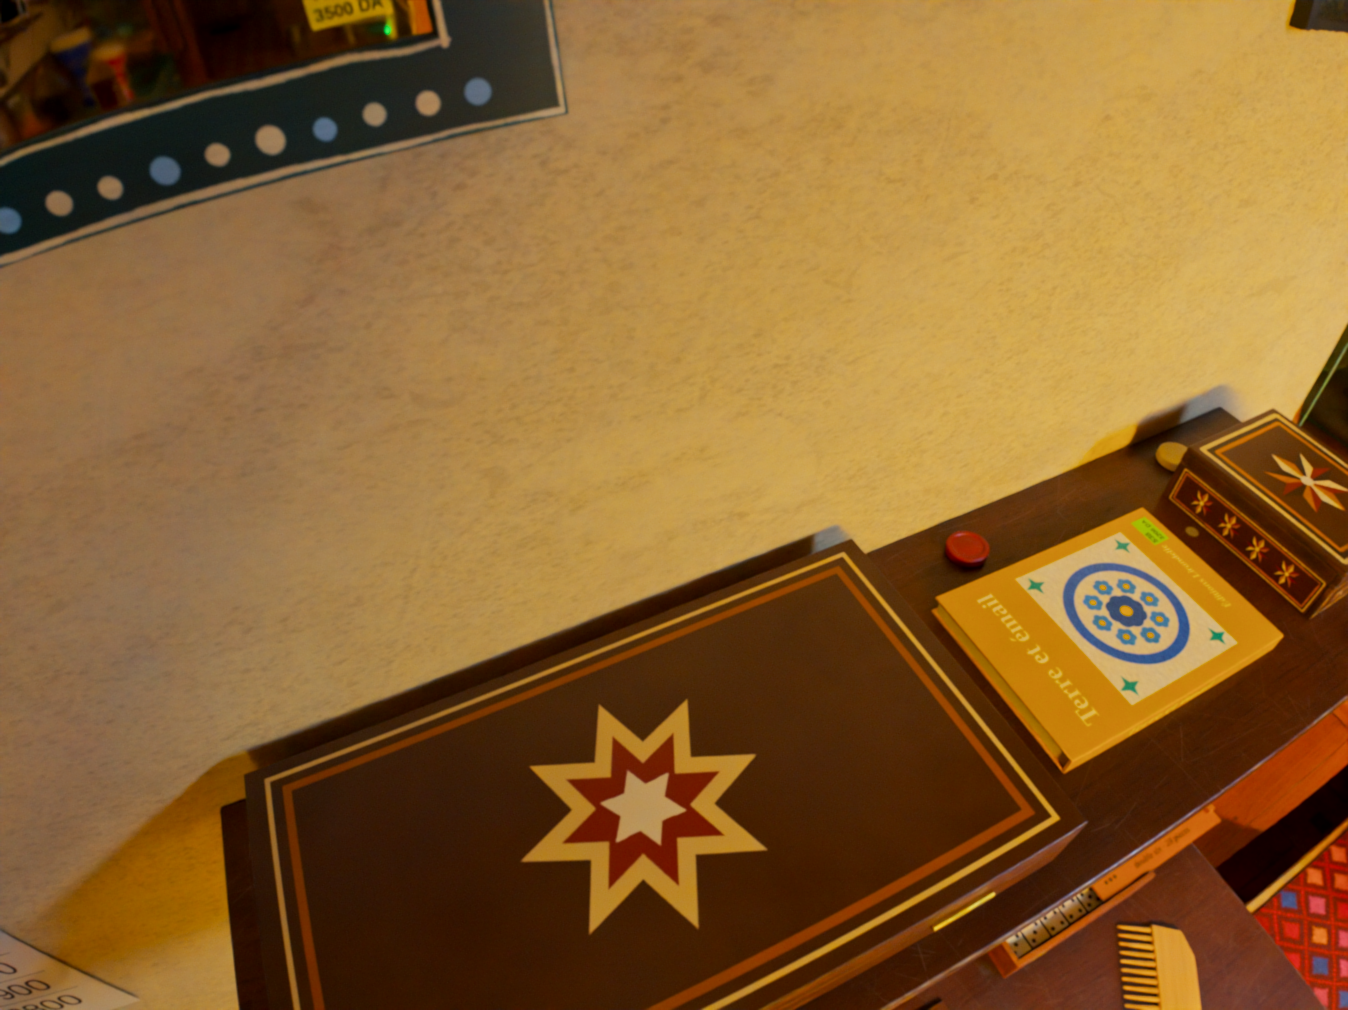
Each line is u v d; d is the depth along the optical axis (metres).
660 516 0.424
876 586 0.455
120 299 0.236
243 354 0.268
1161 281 0.480
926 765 0.375
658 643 0.434
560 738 0.396
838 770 0.376
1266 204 0.475
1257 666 0.459
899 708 0.398
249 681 0.374
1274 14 0.361
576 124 0.265
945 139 0.335
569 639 0.464
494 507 0.368
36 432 0.250
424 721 0.406
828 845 0.351
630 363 0.345
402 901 0.340
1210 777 0.411
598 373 0.342
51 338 0.233
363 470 0.323
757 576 0.465
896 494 0.511
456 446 0.335
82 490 0.272
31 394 0.241
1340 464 0.513
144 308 0.241
